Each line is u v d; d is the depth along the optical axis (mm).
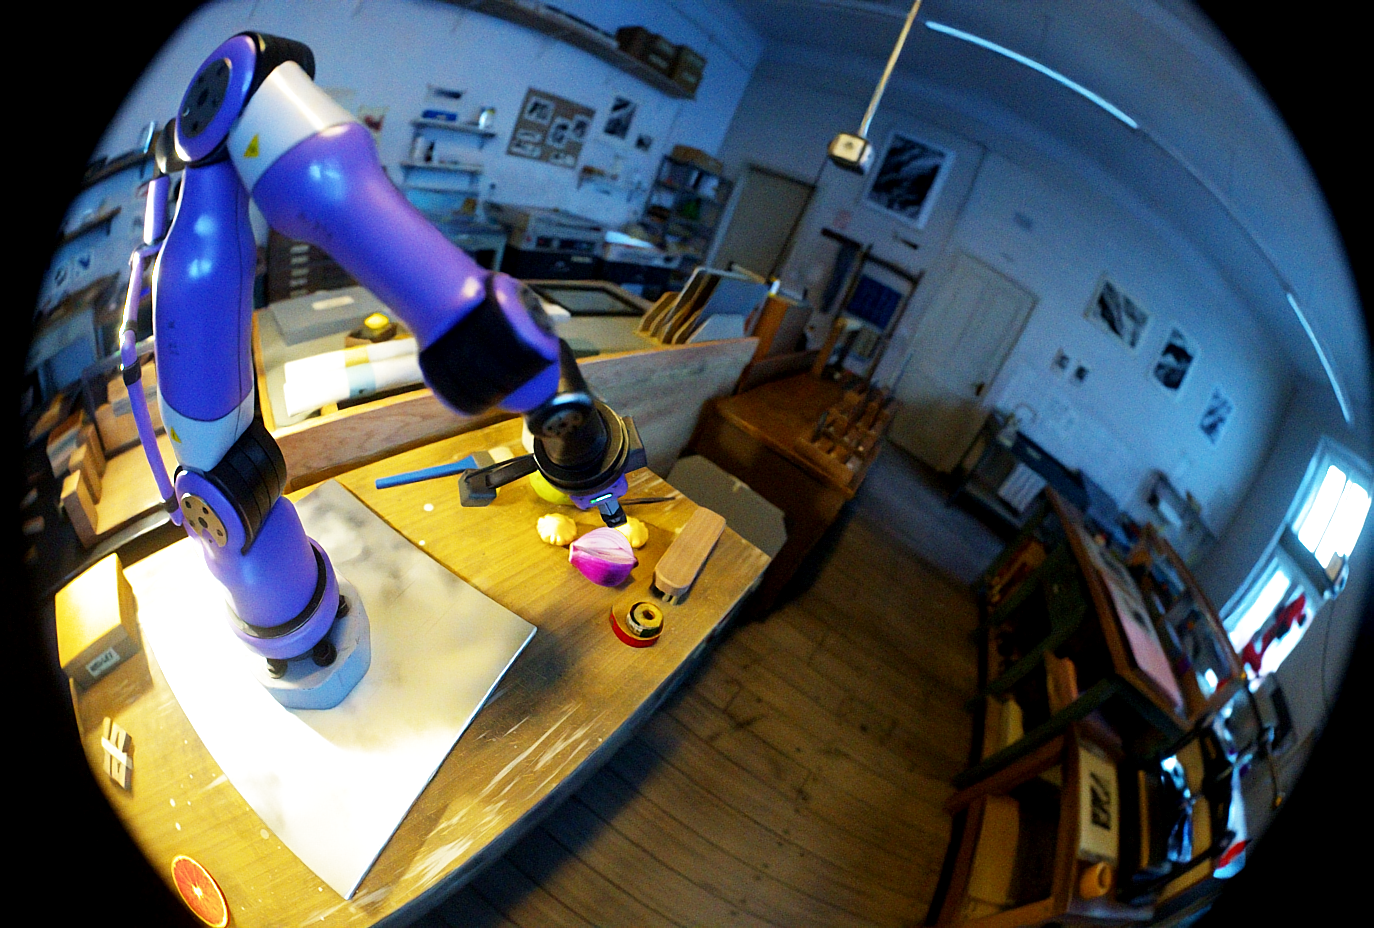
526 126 2385
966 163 2934
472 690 318
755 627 1667
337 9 632
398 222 116
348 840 148
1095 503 2723
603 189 3439
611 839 820
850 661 1658
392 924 247
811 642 1689
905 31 819
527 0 1432
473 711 302
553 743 320
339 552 356
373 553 379
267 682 183
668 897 707
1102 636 1155
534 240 2509
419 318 135
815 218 3986
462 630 363
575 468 296
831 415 1560
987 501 3270
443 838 202
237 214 84
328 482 416
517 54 1854
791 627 1728
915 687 1621
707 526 595
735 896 744
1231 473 1947
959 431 3888
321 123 75
